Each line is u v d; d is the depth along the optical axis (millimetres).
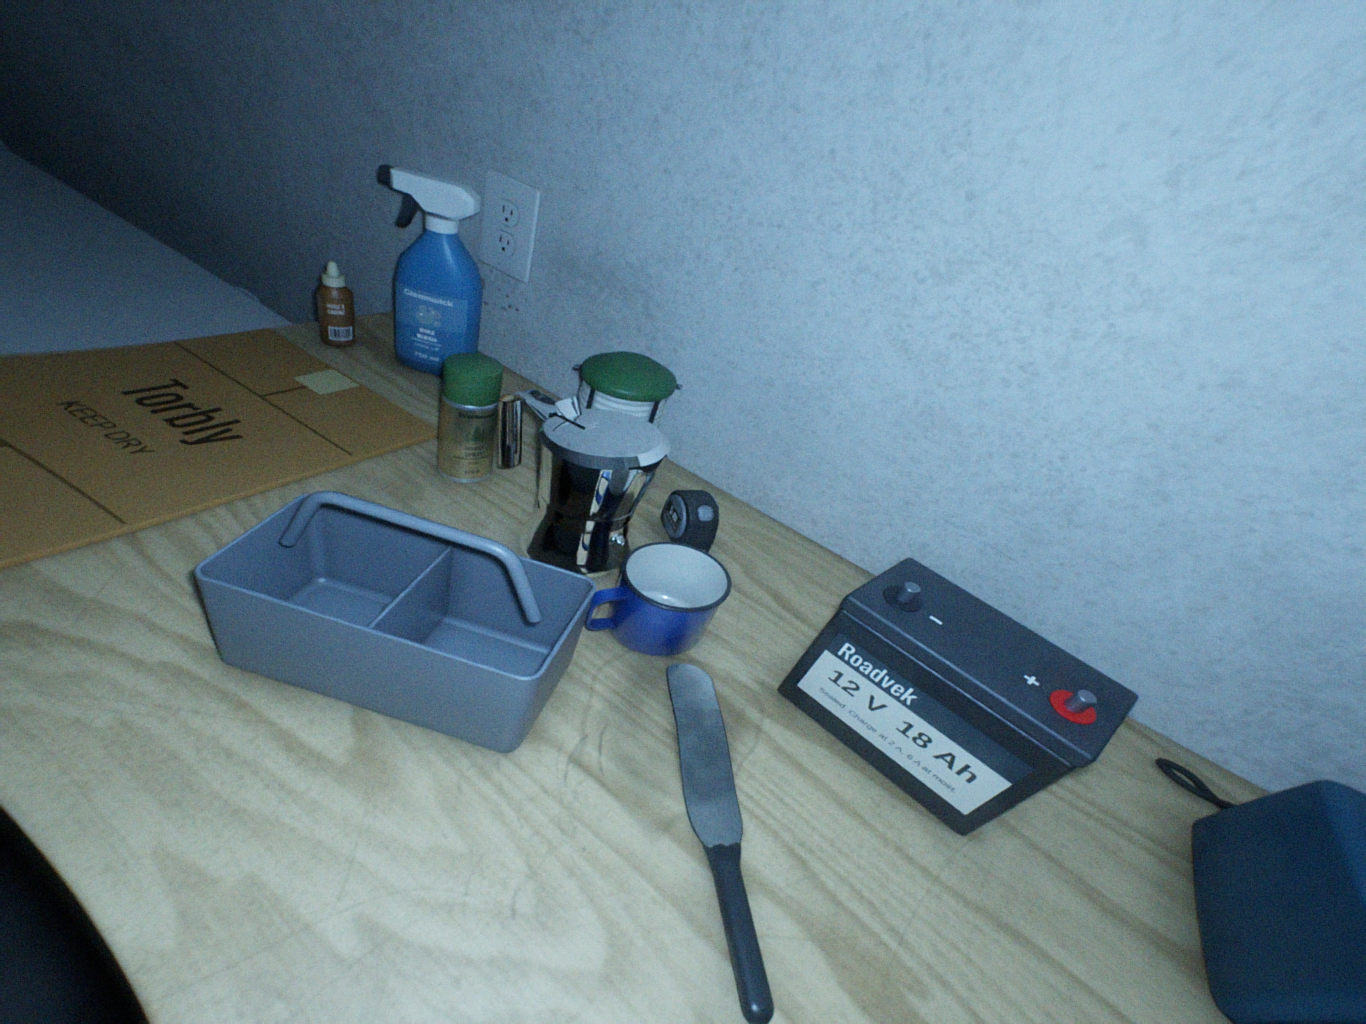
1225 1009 476
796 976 432
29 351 832
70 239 1057
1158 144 483
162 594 549
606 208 747
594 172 735
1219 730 638
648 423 611
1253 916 485
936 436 653
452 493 719
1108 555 616
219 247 1261
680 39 625
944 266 582
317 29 873
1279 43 452
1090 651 668
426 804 463
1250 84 459
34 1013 1053
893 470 695
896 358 641
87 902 399
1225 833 541
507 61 737
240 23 946
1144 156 488
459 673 438
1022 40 500
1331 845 476
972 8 508
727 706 577
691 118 649
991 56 510
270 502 653
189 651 515
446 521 683
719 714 558
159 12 1026
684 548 612
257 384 785
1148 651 637
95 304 940
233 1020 373
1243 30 456
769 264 669
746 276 689
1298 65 451
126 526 586
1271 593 563
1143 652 640
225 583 436
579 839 466
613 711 549
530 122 753
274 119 1000
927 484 681
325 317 868
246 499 649
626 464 553
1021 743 460
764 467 786
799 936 449
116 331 902
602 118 702
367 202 970
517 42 720
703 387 783
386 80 846
